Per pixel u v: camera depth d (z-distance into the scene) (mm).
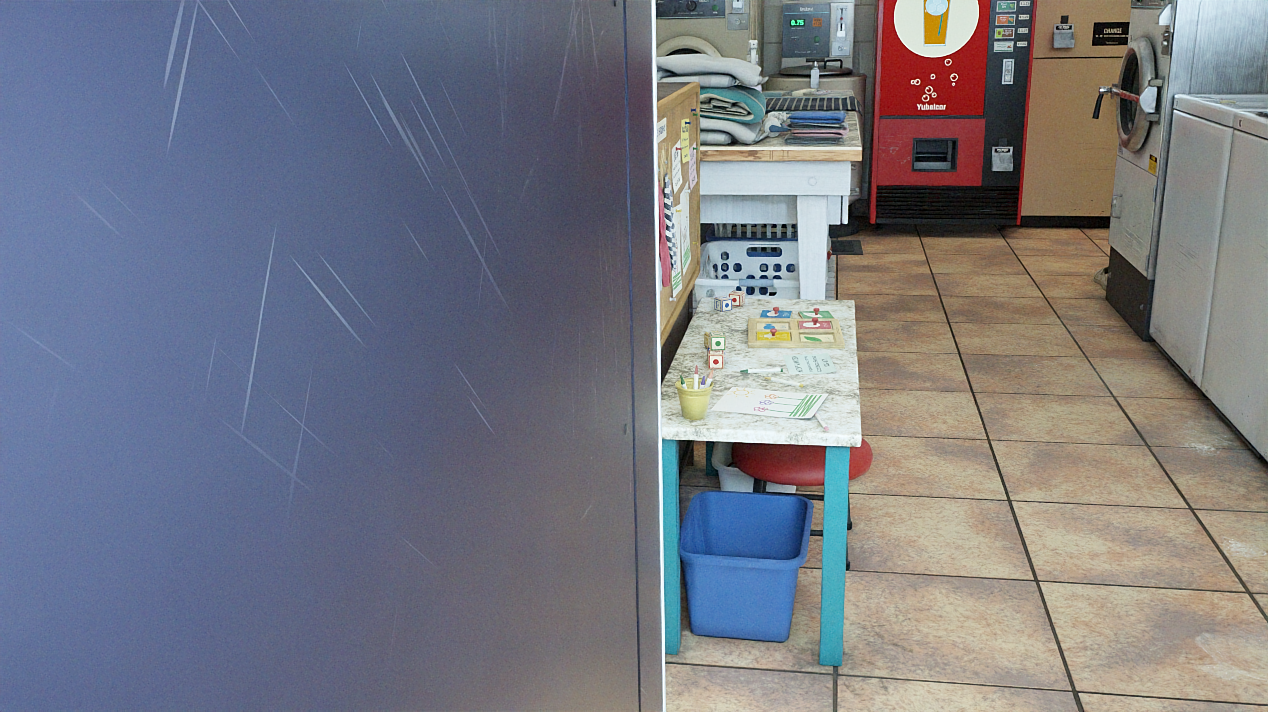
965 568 2694
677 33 5940
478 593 434
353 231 311
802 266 3291
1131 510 2978
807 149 3147
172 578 229
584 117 594
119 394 210
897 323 4730
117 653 212
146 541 220
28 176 185
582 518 618
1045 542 2814
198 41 233
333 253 299
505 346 461
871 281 5438
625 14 703
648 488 847
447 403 393
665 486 2255
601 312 653
